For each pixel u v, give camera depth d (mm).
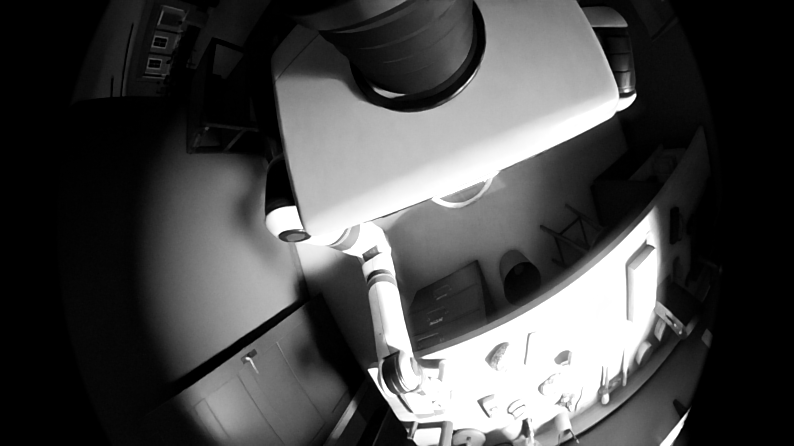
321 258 1956
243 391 940
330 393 1549
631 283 323
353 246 407
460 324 790
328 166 139
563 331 470
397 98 113
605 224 885
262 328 1482
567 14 60
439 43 70
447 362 622
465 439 628
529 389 532
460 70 97
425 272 1573
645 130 504
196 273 1026
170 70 2642
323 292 2019
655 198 269
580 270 458
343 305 1940
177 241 927
